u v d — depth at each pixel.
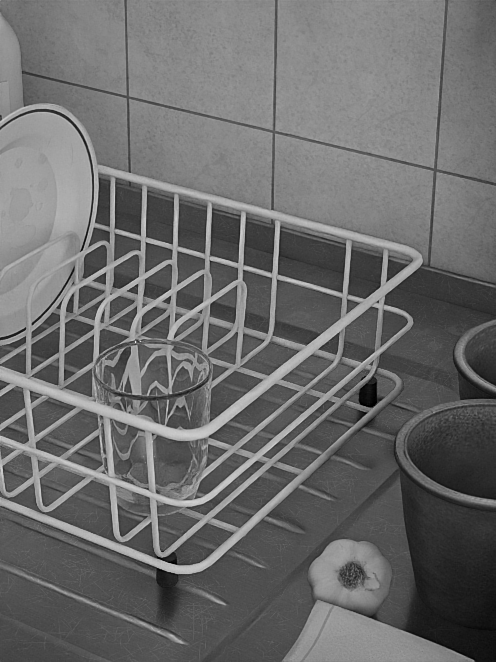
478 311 1.345
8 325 1.243
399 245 1.174
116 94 1.467
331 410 1.171
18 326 1.254
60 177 1.257
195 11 1.385
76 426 1.197
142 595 1.022
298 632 0.982
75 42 1.468
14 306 1.248
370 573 0.982
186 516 1.098
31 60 1.505
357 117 1.341
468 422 1.023
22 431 1.188
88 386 1.248
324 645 0.944
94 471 1.003
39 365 1.223
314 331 1.315
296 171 1.395
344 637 0.946
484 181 1.301
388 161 1.342
